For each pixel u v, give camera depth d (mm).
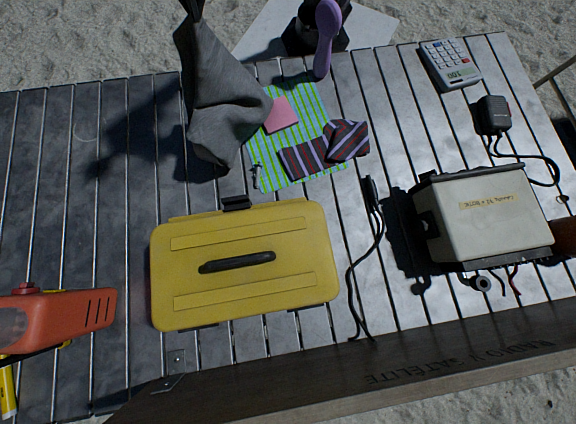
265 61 573
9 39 1482
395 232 474
